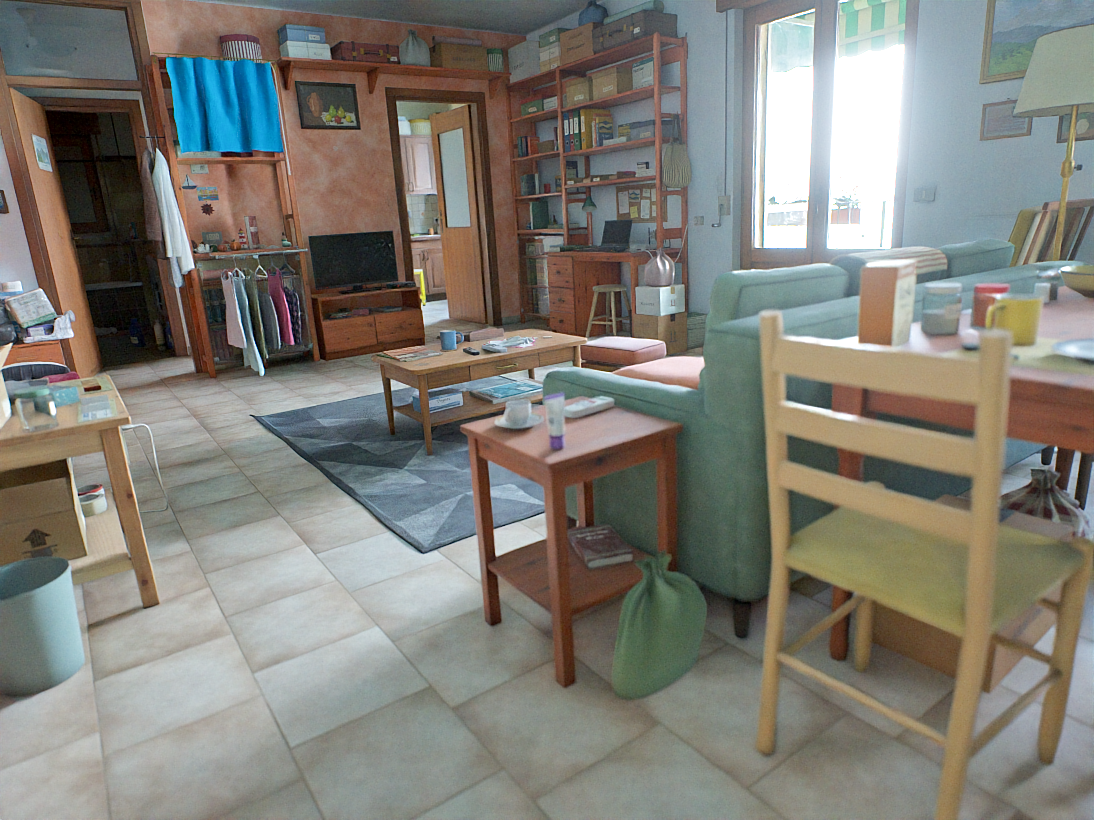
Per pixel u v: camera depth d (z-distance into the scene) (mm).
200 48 5205
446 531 2468
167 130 4902
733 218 5166
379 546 2396
